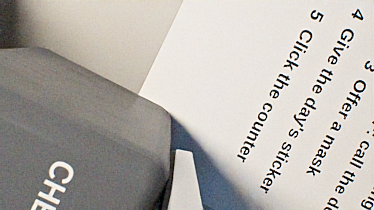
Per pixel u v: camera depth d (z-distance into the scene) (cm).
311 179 21.5
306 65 20.6
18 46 20.0
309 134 21.2
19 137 11.0
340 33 20.5
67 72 16.5
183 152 14.7
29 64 14.6
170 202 11.0
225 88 20.6
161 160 12.0
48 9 19.8
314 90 20.8
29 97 11.3
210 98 20.7
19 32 19.9
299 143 21.2
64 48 20.1
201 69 20.5
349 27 20.4
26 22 19.8
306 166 21.4
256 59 20.5
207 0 20.0
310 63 20.6
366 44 20.6
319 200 21.7
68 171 11.2
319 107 21.0
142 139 12.6
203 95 20.7
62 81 14.6
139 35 20.1
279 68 20.6
